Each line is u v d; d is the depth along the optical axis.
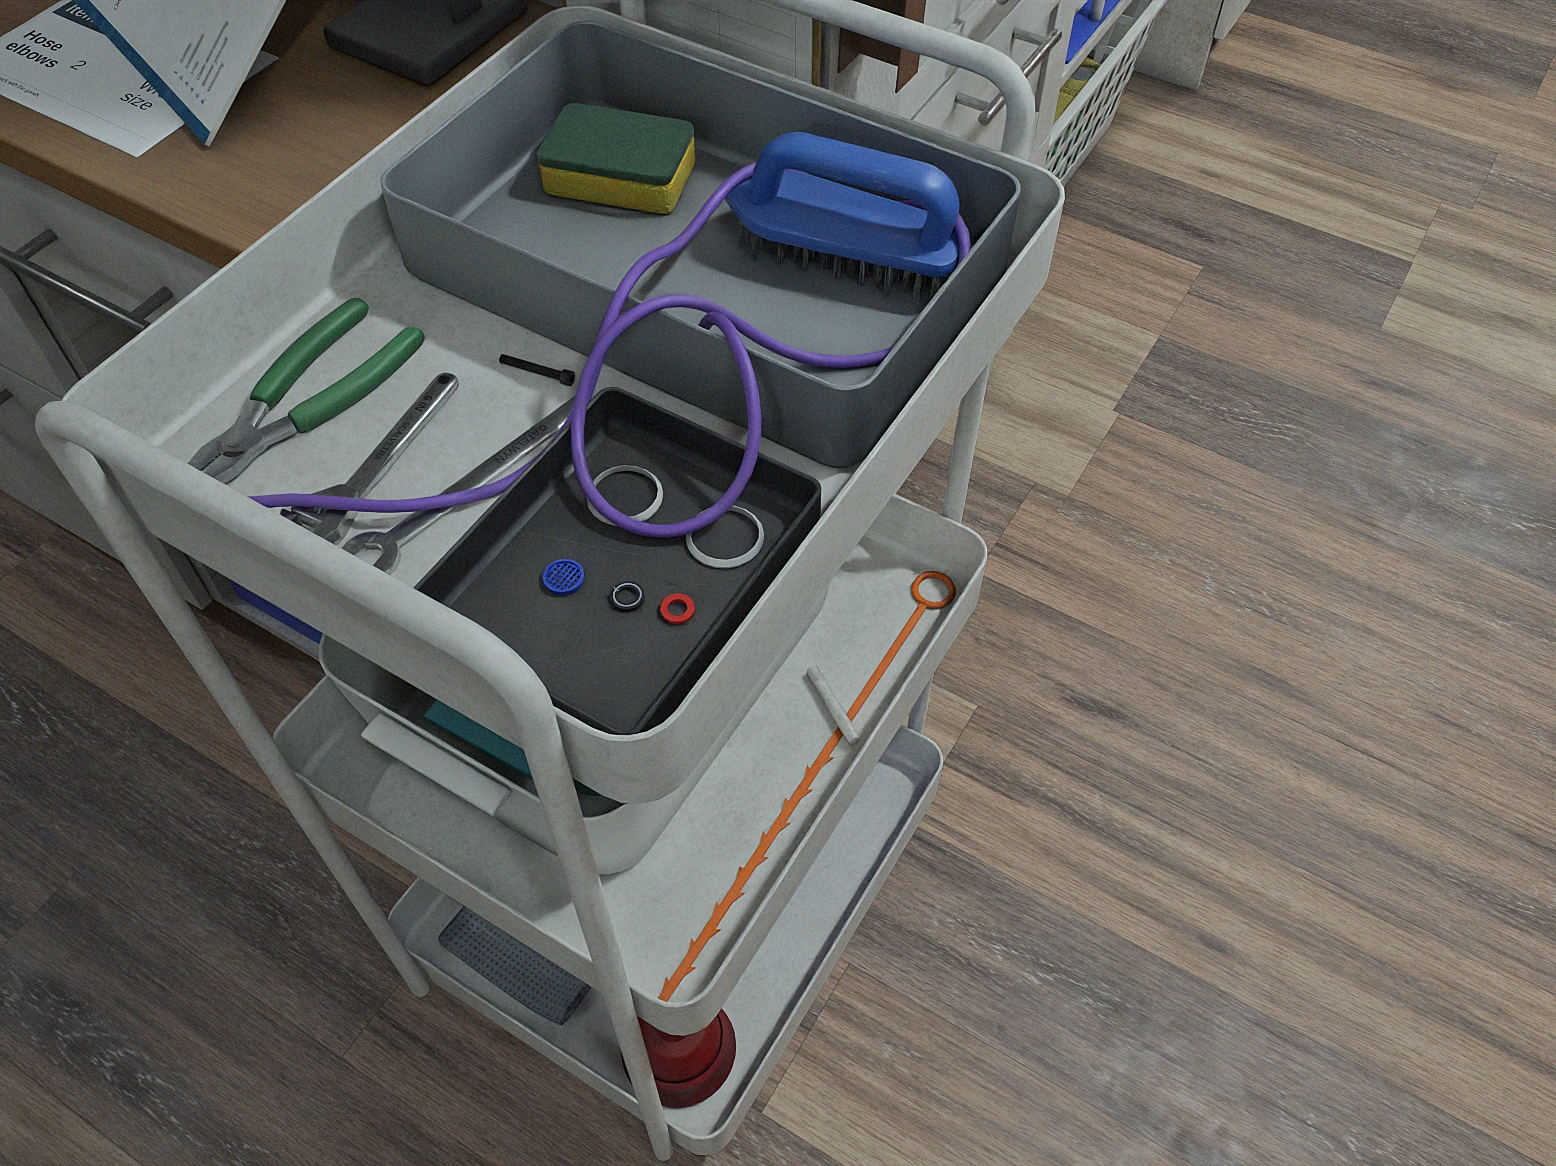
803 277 0.869
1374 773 1.590
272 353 0.832
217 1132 1.351
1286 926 1.478
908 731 1.450
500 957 1.361
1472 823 1.551
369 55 0.973
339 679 0.996
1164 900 1.496
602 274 0.871
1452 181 2.244
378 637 0.662
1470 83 2.408
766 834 1.041
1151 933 1.473
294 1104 1.367
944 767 1.594
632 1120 1.357
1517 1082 1.379
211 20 0.930
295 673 1.672
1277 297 2.077
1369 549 1.787
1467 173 2.257
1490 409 1.937
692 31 0.960
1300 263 2.123
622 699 0.681
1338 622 1.717
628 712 0.677
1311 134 2.320
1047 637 1.704
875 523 1.205
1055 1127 1.353
